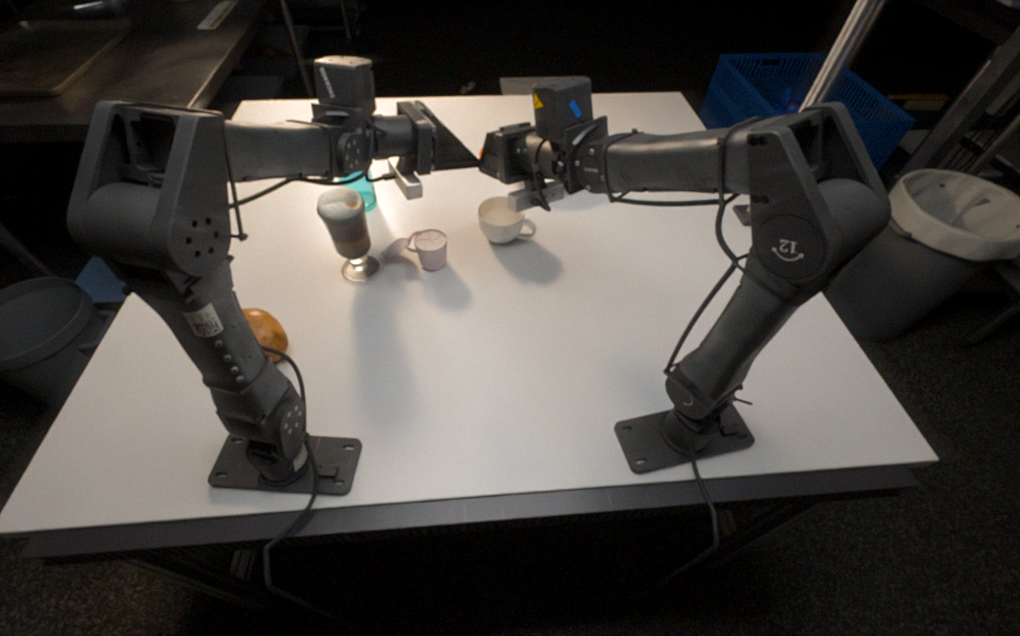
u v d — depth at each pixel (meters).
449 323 0.782
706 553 0.590
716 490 0.613
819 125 0.366
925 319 1.884
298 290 0.824
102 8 1.514
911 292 1.578
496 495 0.605
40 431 1.506
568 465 0.628
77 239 0.342
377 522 0.580
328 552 1.293
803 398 0.702
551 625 1.194
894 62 3.536
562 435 0.656
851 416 0.684
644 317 0.799
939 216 1.667
